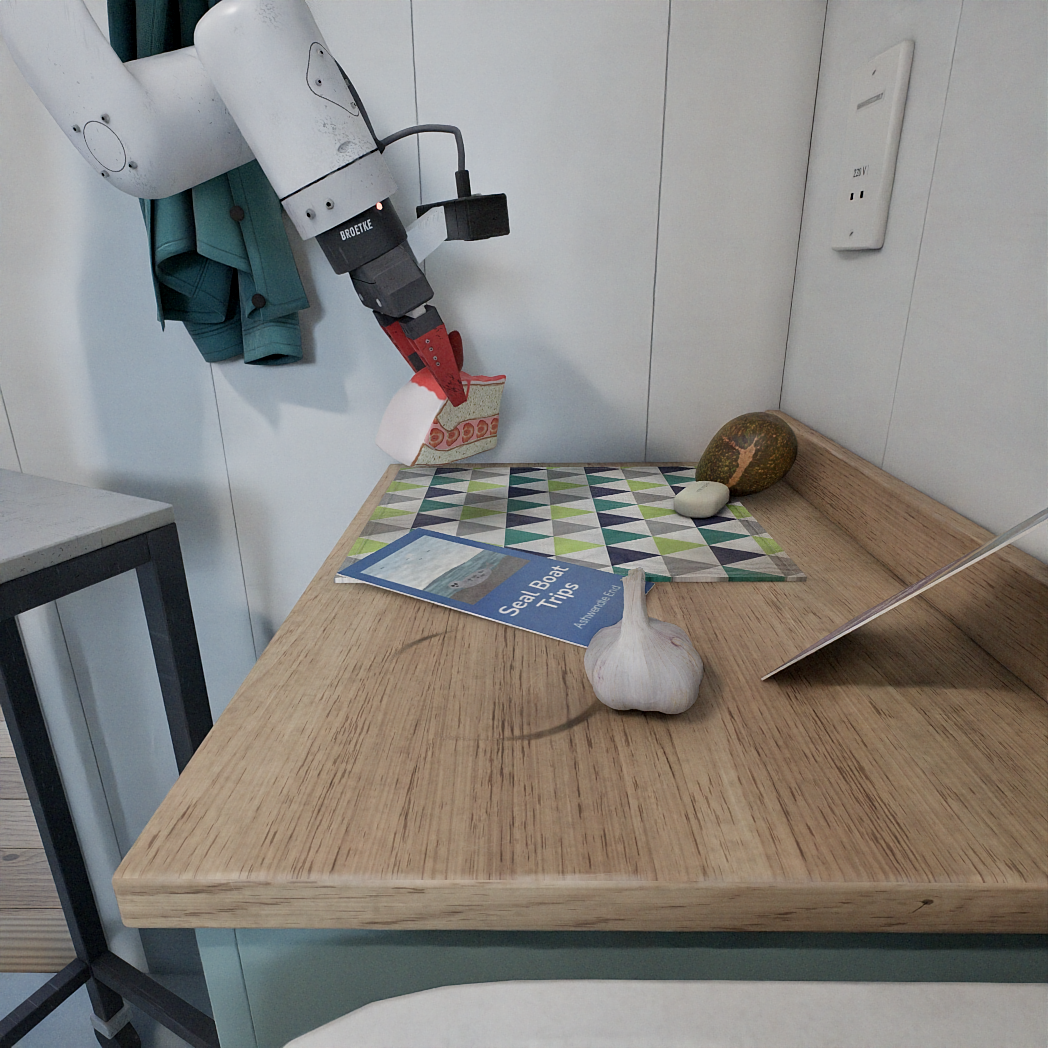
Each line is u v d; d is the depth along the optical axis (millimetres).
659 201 744
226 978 305
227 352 762
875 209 570
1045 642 370
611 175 735
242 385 816
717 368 801
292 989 304
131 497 608
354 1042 232
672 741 345
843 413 650
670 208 745
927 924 272
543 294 776
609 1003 243
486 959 296
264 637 929
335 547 587
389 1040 233
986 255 447
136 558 569
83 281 780
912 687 386
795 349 764
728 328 786
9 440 843
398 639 441
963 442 472
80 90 412
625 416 821
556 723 359
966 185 467
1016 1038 231
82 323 795
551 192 741
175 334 798
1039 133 401
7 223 761
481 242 759
